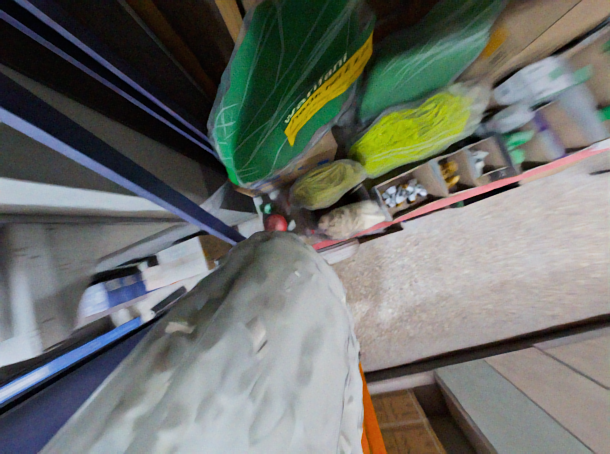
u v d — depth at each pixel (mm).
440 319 838
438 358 832
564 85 357
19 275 224
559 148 373
